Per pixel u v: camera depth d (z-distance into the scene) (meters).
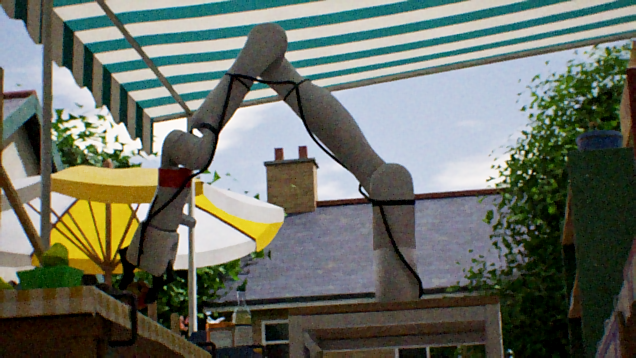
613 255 4.470
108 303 2.601
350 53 5.573
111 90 5.537
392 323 2.725
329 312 2.737
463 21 5.370
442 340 3.055
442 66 6.013
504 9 5.311
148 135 6.074
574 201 4.531
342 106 3.011
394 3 5.077
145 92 5.807
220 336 4.323
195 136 2.908
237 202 7.585
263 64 2.990
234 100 2.956
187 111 6.038
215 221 8.617
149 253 2.945
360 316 2.730
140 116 5.957
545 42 5.898
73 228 8.720
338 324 2.730
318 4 5.007
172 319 3.687
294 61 5.592
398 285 2.883
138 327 2.794
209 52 5.395
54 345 3.069
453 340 3.052
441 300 2.718
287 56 5.517
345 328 2.941
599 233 4.494
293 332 2.735
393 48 5.583
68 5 4.849
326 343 3.082
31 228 2.841
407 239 2.916
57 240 8.805
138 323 2.798
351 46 5.483
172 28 5.126
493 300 2.707
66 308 2.507
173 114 6.134
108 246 8.037
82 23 5.017
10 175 15.694
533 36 5.750
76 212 8.590
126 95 5.753
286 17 5.096
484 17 5.364
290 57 5.534
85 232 8.758
